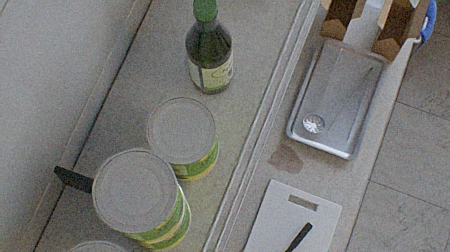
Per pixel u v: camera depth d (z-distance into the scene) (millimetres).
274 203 1870
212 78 932
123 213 721
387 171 2826
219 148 984
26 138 779
